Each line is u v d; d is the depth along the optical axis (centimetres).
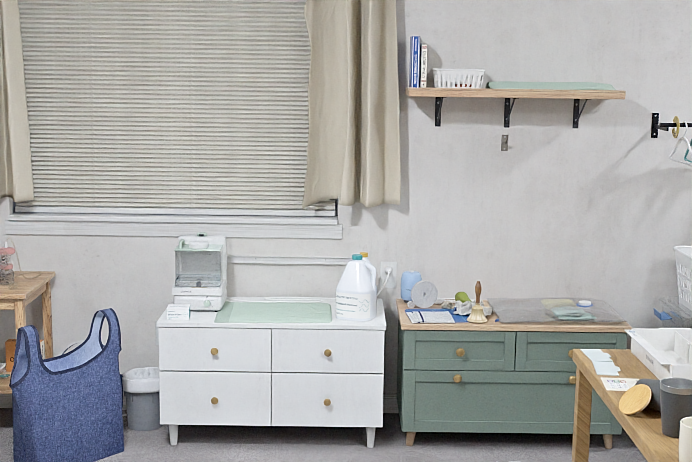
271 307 441.4
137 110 456.5
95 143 458.8
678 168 456.2
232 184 461.4
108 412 415.6
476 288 422.0
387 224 460.0
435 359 422.8
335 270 463.2
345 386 421.6
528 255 462.3
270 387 421.6
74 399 403.8
